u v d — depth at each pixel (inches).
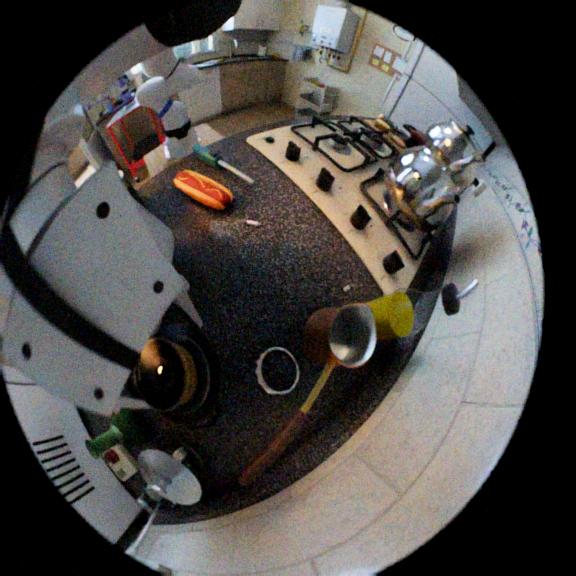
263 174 12.50
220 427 8.24
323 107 54.17
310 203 12.12
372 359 9.81
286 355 9.54
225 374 9.03
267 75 52.49
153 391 3.81
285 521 3.61
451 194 4.94
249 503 5.42
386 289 10.74
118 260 2.09
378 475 3.58
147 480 4.46
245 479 4.21
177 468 5.12
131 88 24.70
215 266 10.40
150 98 10.01
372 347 6.96
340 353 9.62
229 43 29.87
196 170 12.26
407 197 9.20
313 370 9.45
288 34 24.68
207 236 10.82
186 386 3.78
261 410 8.70
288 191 12.22
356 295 10.71
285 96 69.99
